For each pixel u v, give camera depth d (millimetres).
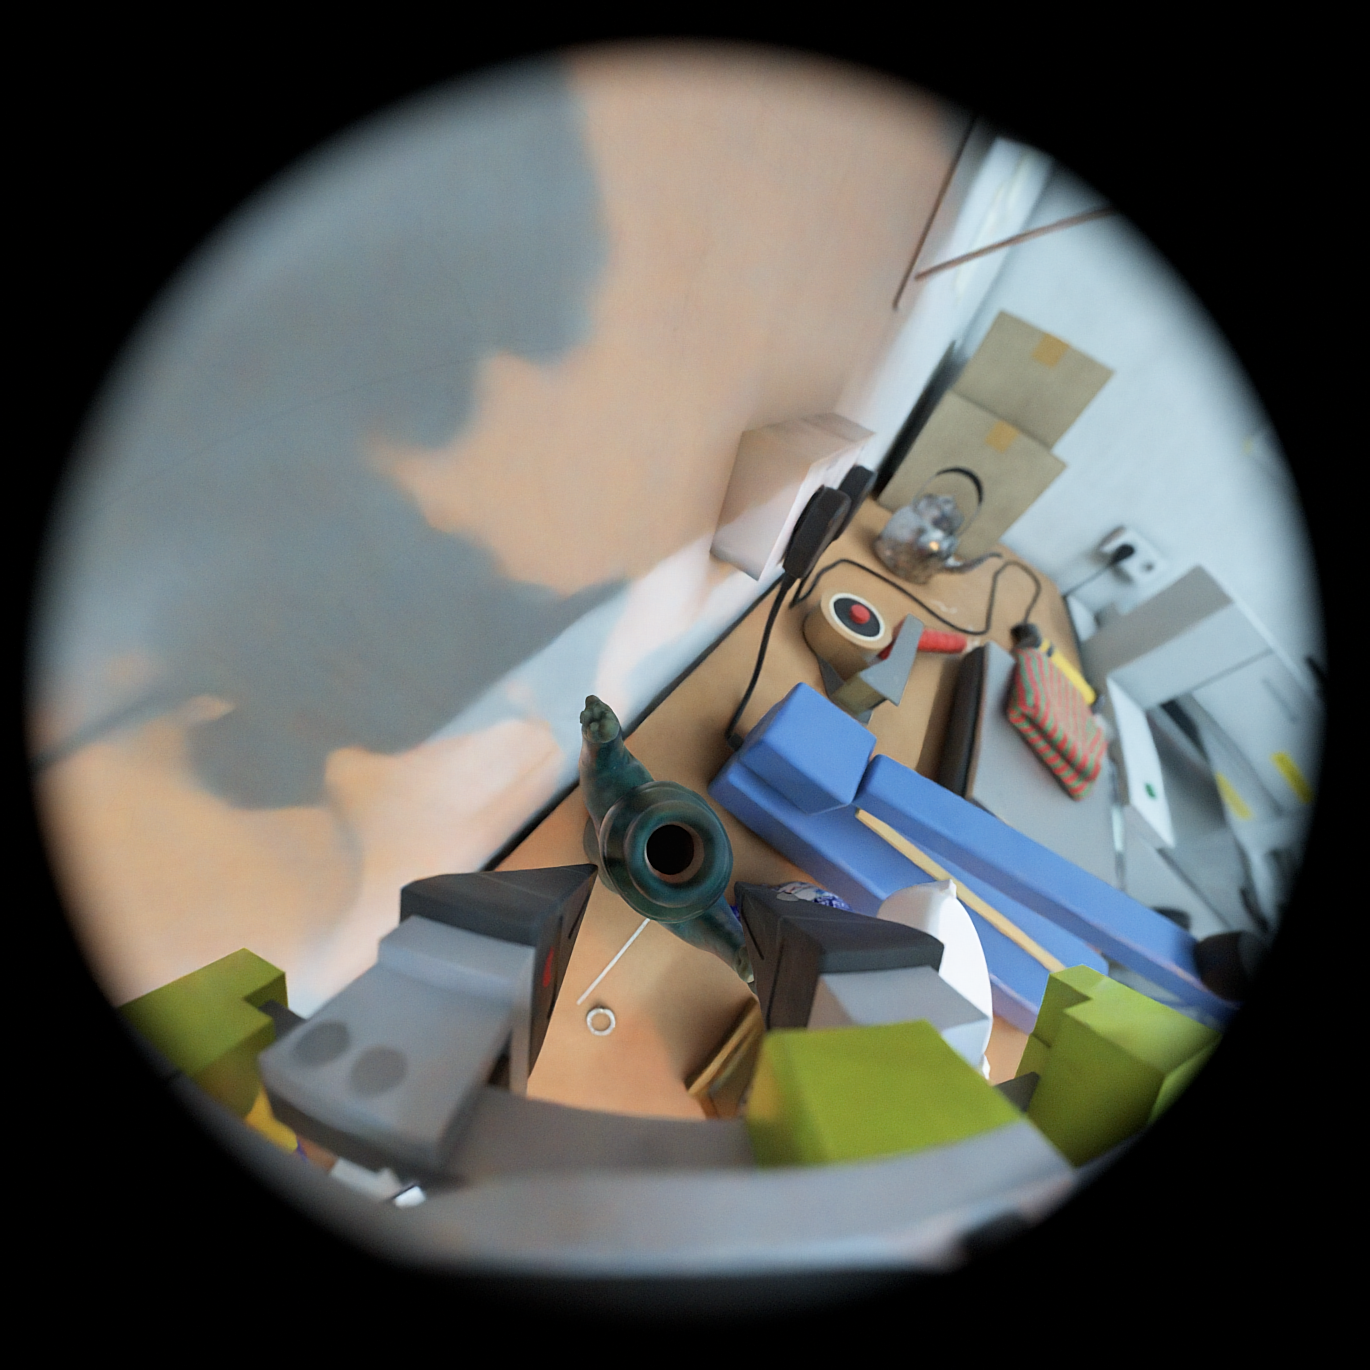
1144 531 493
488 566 91
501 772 178
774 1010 54
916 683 399
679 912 81
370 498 53
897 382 323
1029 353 342
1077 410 341
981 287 354
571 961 206
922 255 136
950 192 98
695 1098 155
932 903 93
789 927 56
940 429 510
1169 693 374
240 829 60
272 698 56
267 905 77
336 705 73
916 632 370
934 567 492
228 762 52
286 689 59
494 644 114
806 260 89
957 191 106
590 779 140
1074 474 552
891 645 384
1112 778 312
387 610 72
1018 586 637
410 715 99
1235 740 296
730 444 149
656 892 68
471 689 118
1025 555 754
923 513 459
